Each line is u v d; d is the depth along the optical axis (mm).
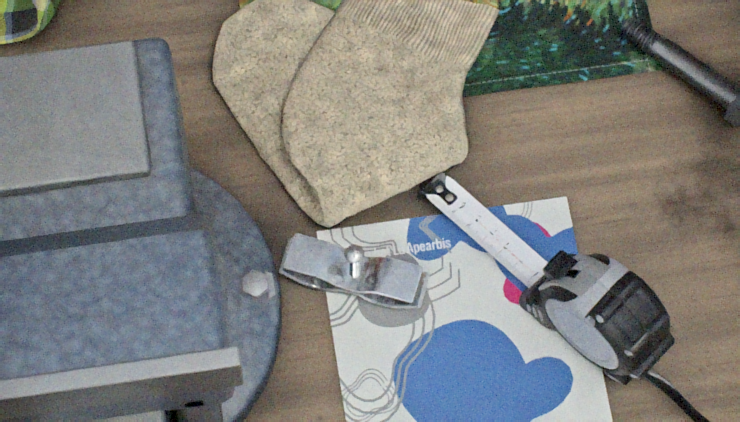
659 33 1058
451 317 999
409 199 1023
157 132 902
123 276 828
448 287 1005
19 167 887
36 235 884
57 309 820
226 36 1044
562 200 1022
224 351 808
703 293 1006
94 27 1056
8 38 1044
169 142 900
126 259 833
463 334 996
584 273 946
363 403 983
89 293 824
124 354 809
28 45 1051
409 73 1028
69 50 907
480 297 1003
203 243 836
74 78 902
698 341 997
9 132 892
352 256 967
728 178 1029
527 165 1030
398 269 985
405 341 994
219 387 830
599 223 1019
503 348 994
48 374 804
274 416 981
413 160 999
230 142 1033
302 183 1016
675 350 996
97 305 821
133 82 902
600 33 1055
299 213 1019
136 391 818
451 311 1000
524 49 1052
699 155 1033
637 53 1051
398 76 1025
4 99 898
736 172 1030
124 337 813
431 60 1036
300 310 1001
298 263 990
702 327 1000
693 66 1034
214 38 1054
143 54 916
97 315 818
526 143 1035
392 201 1022
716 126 1039
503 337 996
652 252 1014
